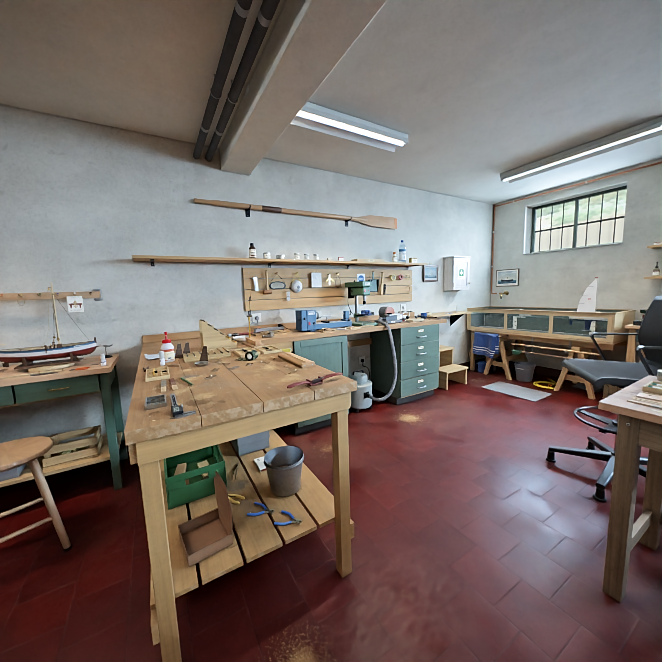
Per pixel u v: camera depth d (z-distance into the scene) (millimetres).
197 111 1939
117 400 2189
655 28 1418
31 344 1973
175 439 862
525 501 1674
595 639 1015
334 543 1437
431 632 1052
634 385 1232
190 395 1049
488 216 4333
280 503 1368
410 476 1931
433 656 983
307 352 2472
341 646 1019
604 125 2278
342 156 2655
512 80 1744
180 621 1114
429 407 3039
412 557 1348
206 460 1693
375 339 3329
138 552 1422
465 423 2656
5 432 1948
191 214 2381
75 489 1911
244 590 1223
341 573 1263
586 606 1120
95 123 2034
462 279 3943
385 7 1267
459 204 3990
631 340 2800
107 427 1837
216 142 2113
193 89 1731
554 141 2507
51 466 1772
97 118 1978
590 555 1329
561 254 3705
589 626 1054
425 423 2682
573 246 3732
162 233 2292
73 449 1873
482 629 1056
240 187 2551
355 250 3210
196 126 2110
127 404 2278
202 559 1087
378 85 1749
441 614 1109
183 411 883
